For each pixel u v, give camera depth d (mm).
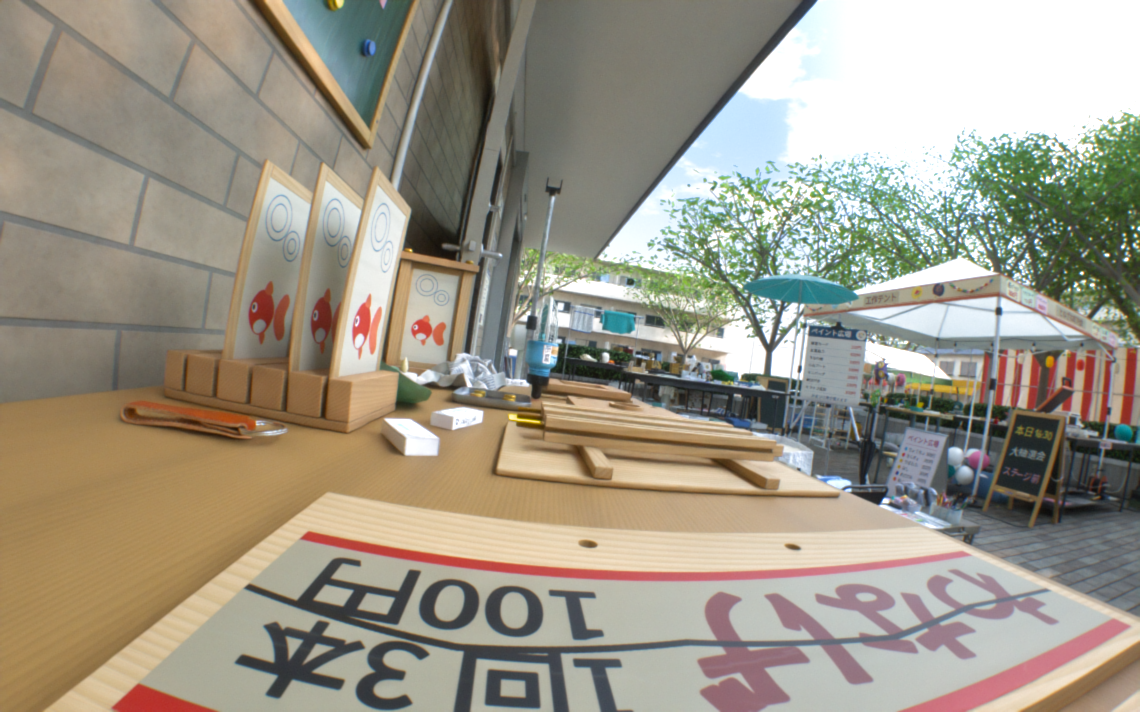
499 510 195
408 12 670
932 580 130
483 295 3049
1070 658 71
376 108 673
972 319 5132
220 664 56
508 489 229
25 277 161
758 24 2042
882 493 1643
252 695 52
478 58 1372
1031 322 4231
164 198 278
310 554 105
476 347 3115
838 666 84
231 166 360
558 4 2142
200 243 341
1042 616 95
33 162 150
